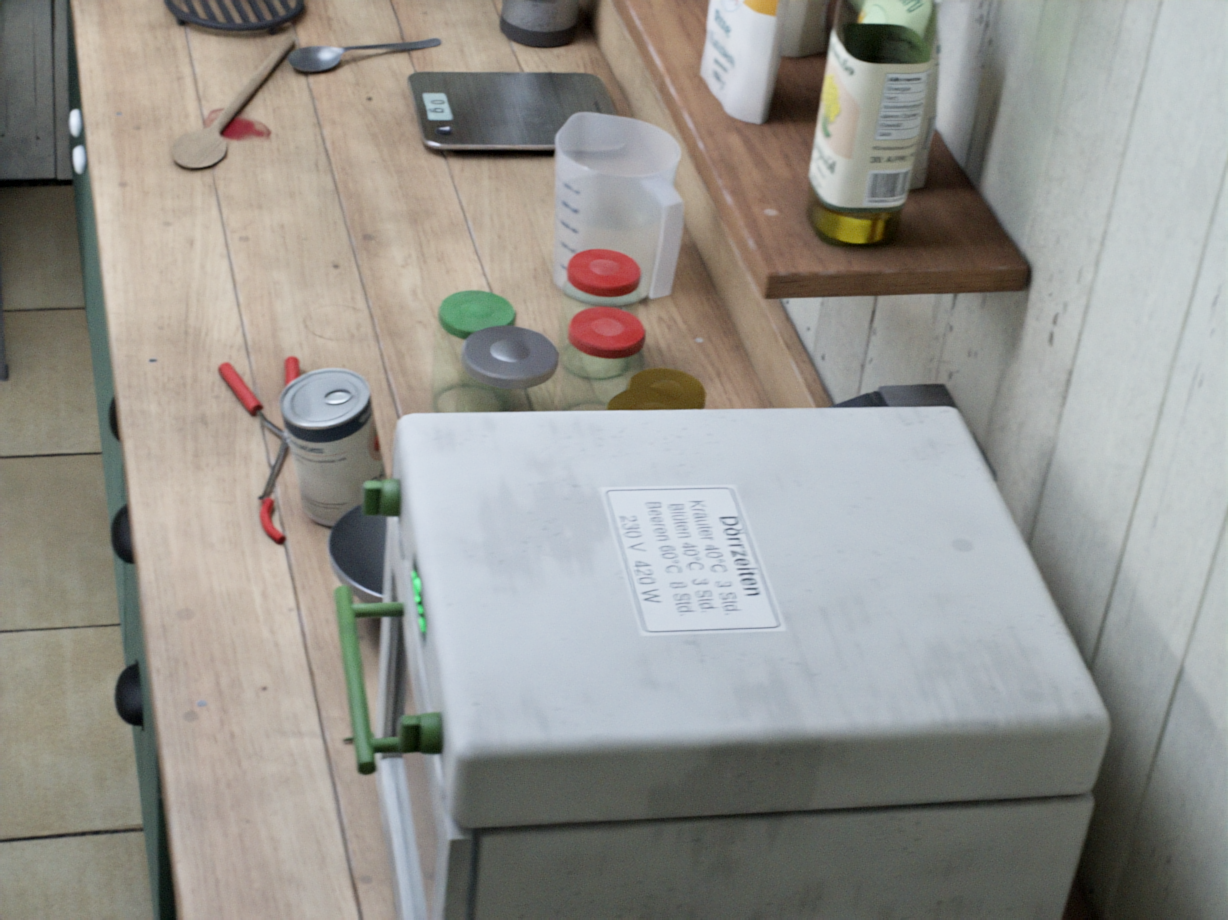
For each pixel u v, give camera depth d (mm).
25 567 3385
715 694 1454
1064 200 1723
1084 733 1484
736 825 1465
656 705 1439
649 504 1598
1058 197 1732
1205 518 1545
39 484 3540
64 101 4139
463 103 2684
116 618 3324
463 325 2168
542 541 1552
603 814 1436
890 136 1712
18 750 3093
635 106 2735
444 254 2458
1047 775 1497
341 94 2703
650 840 1457
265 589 1998
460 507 1569
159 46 2740
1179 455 1575
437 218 2513
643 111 2703
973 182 1879
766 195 1808
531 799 1417
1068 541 1745
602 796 1427
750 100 1889
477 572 1518
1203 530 1548
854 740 1447
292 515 2082
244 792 1806
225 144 2570
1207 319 1529
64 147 4188
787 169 1845
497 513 1570
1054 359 1753
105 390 3160
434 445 1620
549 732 1408
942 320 1955
